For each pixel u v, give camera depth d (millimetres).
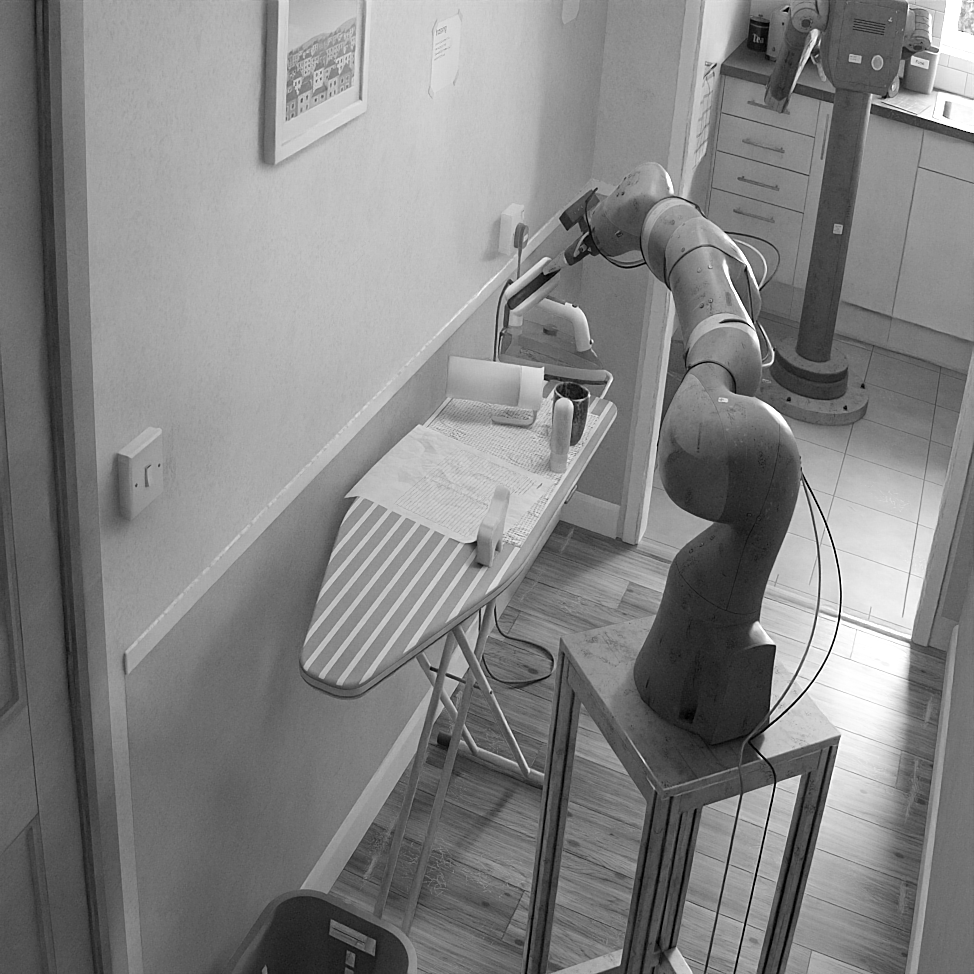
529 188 3480
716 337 2233
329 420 2585
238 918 2646
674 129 3866
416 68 2624
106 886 2080
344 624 2318
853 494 4822
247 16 1979
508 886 3148
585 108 3827
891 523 4682
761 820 3404
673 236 2404
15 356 1634
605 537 4424
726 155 5871
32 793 1863
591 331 4218
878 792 3525
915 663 4015
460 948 2982
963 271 5597
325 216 2382
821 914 3152
